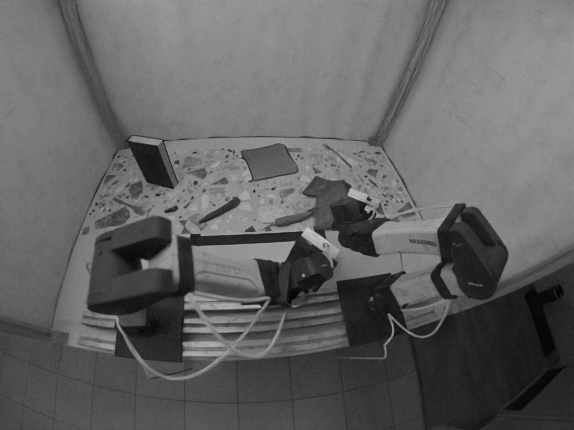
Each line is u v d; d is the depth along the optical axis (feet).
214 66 2.455
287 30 2.168
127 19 1.715
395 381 3.633
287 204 2.698
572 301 3.327
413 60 2.366
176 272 0.697
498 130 1.507
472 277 0.790
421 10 1.861
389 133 3.447
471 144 1.875
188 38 2.094
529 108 1.129
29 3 0.862
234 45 2.259
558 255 0.900
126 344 1.456
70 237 2.007
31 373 2.605
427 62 2.278
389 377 3.694
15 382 2.317
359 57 2.490
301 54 2.439
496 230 1.619
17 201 1.259
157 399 3.102
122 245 0.683
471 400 3.142
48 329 1.321
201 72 2.505
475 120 1.762
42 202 1.581
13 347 2.768
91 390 2.867
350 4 1.901
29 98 1.252
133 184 2.677
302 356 3.963
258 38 2.233
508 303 4.675
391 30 2.145
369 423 3.106
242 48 2.310
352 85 2.851
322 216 2.547
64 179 1.907
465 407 3.063
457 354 3.903
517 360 3.557
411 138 2.906
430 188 2.599
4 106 0.988
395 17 1.995
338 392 3.528
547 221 1.073
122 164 2.889
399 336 4.253
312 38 2.276
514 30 1.015
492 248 0.805
